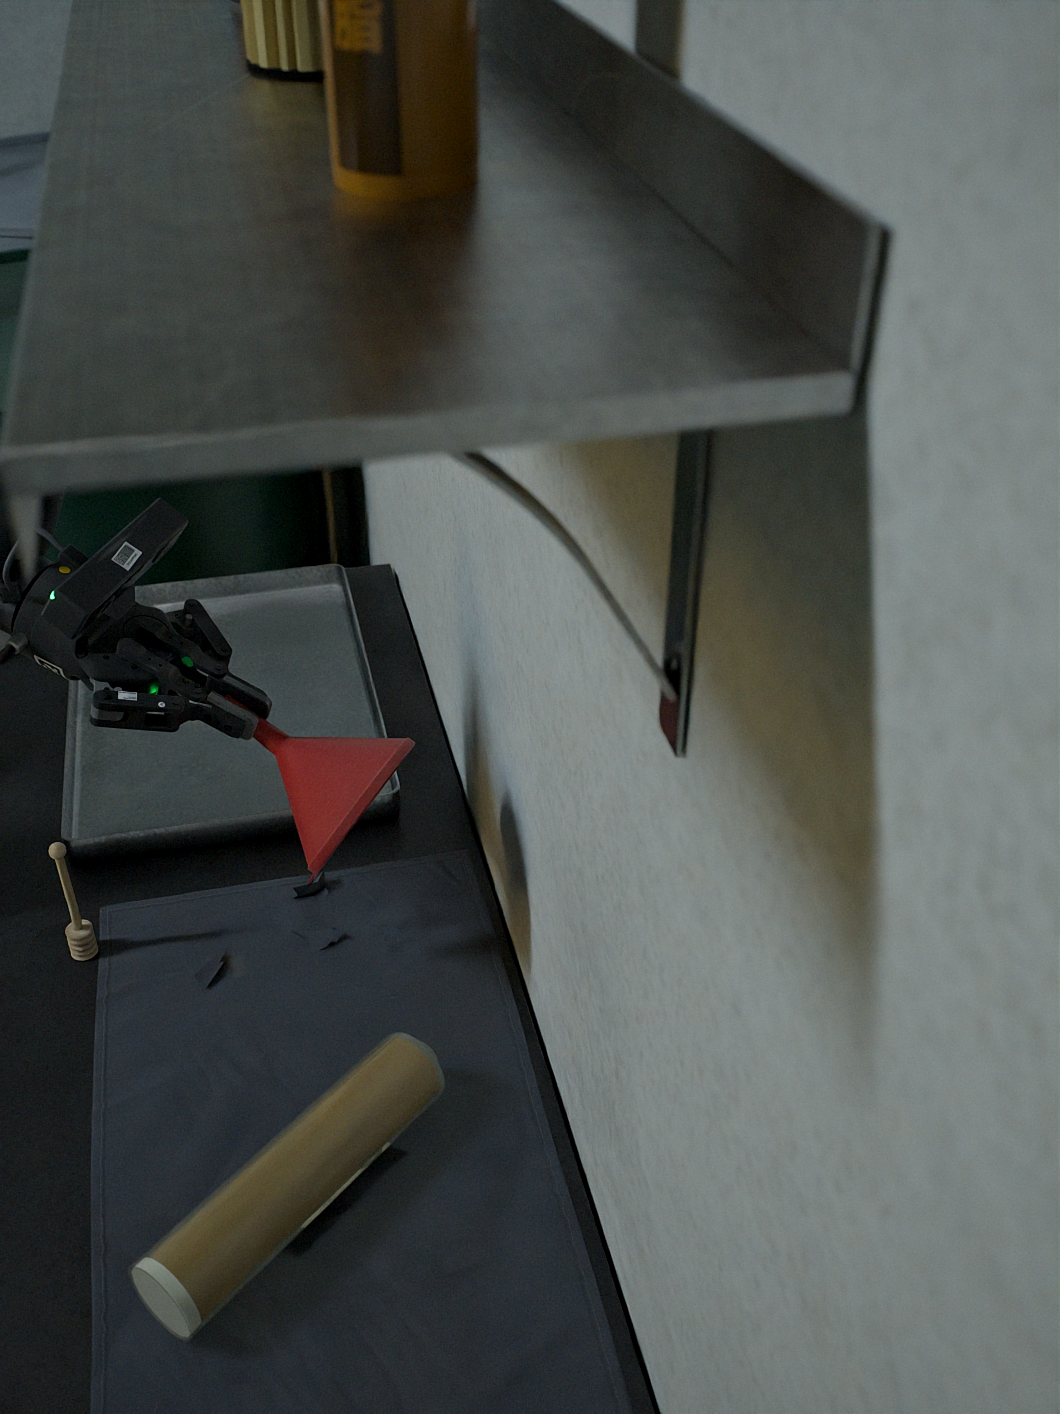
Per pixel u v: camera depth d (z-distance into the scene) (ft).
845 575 1.324
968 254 1.039
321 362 1.235
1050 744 1.018
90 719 3.083
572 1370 2.655
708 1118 2.029
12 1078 3.217
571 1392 2.620
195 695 3.136
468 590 3.537
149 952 3.535
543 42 2.059
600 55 1.795
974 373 1.053
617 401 1.179
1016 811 1.077
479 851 3.855
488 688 3.435
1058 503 0.968
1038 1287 1.142
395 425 1.144
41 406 1.157
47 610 2.923
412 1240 2.878
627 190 1.669
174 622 3.303
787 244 1.306
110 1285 2.793
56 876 3.768
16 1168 3.020
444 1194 2.967
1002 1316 1.211
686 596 1.754
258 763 4.148
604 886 2.486
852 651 1.332
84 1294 2.782
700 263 1.454
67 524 5.263
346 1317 2.739
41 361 1.236
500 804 3.490
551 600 2.601
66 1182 2.992
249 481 5.625
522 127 1.913
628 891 2.318
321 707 4.379
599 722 2.360
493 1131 3.097
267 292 1.380
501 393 1.181
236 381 1.200
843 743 1.381
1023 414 0.996
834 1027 1.503
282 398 1.172
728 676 1.689
